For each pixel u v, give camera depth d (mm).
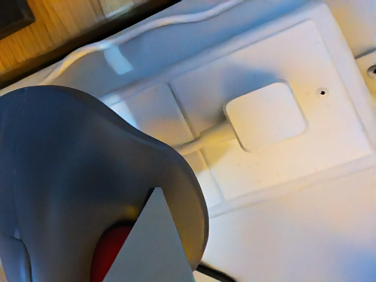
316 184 210
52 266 97
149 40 245
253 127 181
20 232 100
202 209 132
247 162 214
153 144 130
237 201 220
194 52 239
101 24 270
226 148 216
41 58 290
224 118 214
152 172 129
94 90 258
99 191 117
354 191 227
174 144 222
